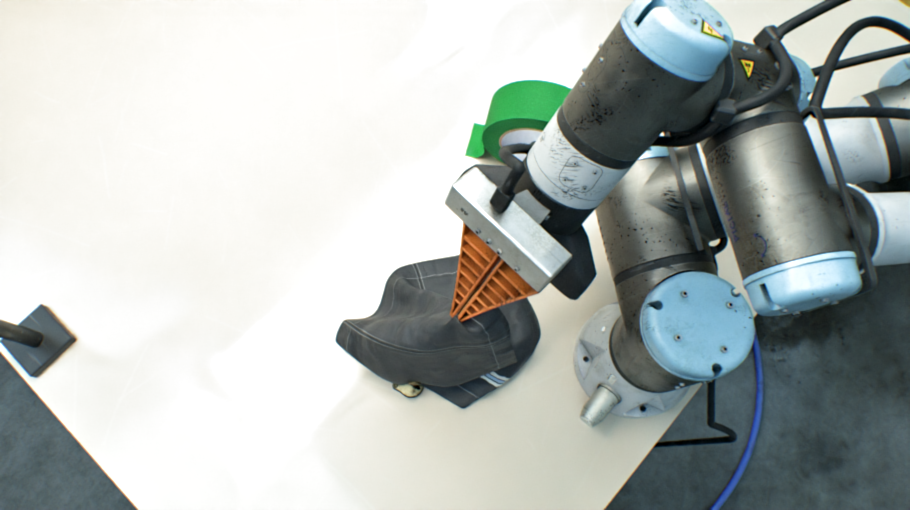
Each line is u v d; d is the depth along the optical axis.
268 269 0.741
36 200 0.768
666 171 0.553
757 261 0.378
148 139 0.792
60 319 0.724
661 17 0.337
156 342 0.716
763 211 0.376
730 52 0.380
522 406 0.694
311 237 0.753
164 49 0.831
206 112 0.803
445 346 0.614
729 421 1.547
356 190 0.770
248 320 0.723
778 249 0.368
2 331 0.639
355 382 0.702
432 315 0.625
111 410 0.693
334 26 0.841
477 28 0.839
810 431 1.539
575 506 0.663
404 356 0.638
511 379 0.703
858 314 1.625
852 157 0.497
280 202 0.766
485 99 0.807
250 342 0.716
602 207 0.587
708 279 0.522
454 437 0.684
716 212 0.536
